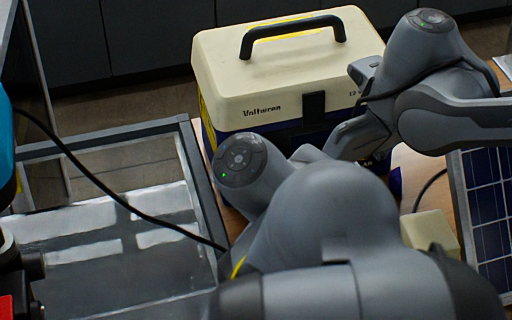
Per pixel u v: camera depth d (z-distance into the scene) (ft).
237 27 4.959
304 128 4.661
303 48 4.764
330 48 4.757
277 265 2.379
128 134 5.423
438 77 3.687
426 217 3.887
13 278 3.627
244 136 3.111
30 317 3.511
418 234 3.805
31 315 3.478
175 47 9.817
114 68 9.760
